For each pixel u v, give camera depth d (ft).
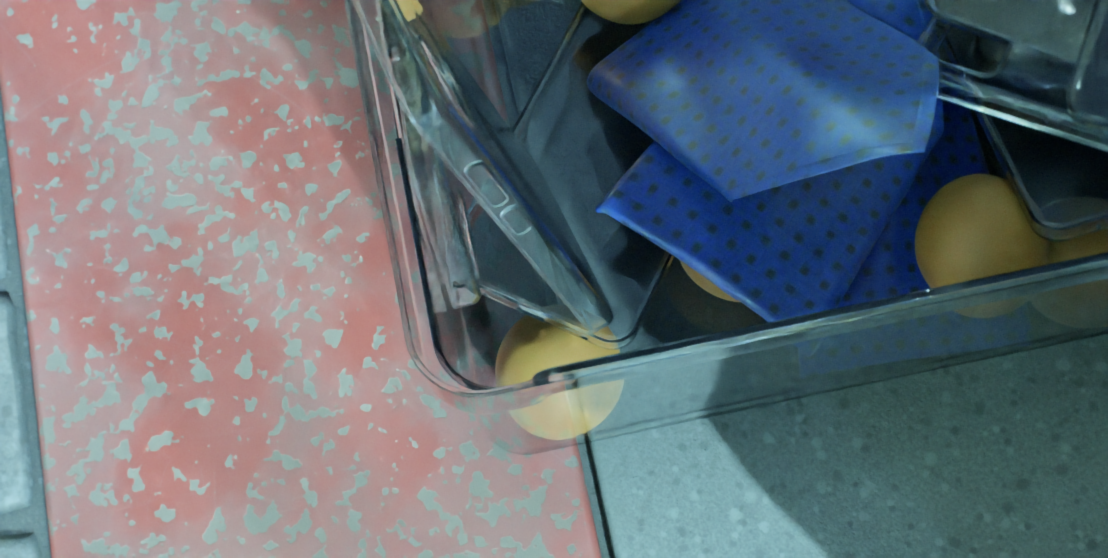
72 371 1.798
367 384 1.792
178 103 1.901
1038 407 1.784
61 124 1.893
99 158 1.879
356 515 1.745
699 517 1.745
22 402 1.810
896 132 1.386
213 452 1.768
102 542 1.737
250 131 1.890
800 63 1.524
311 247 1.844
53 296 1.826
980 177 1.656
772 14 1.637
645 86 1.662
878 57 1.520
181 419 1.780
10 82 1.910
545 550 1.733
